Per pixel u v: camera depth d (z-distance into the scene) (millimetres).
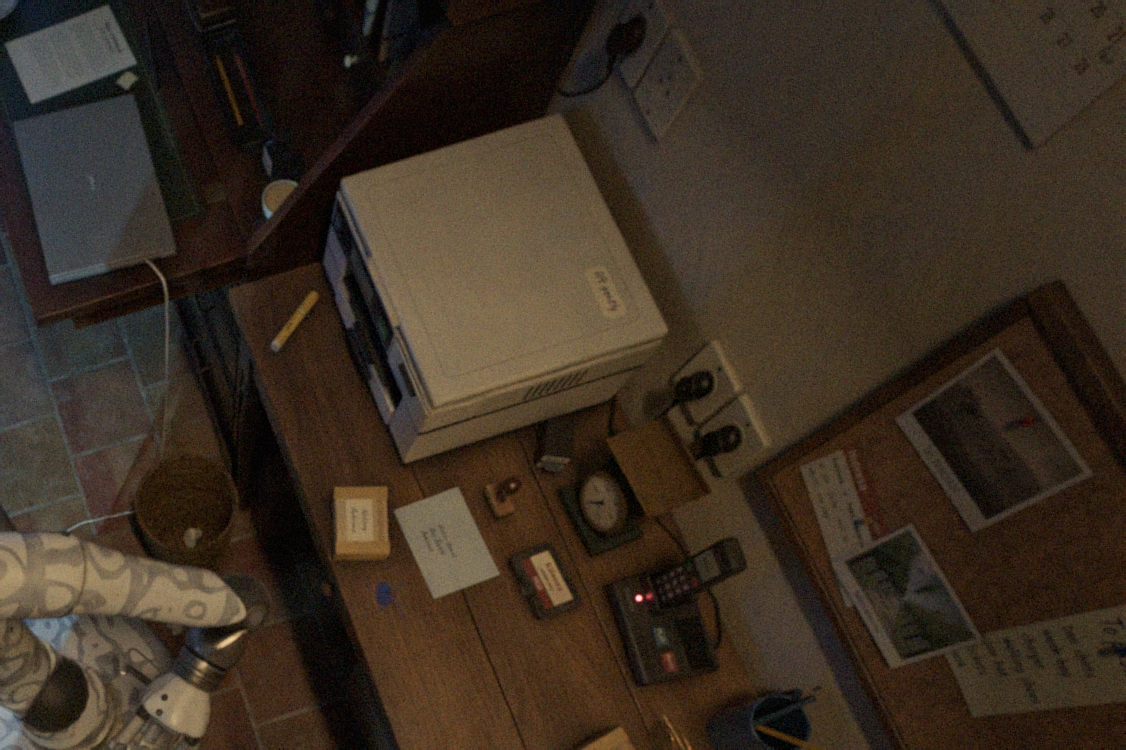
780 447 912
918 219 700
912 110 679
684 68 875
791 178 802
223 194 1218
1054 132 589
